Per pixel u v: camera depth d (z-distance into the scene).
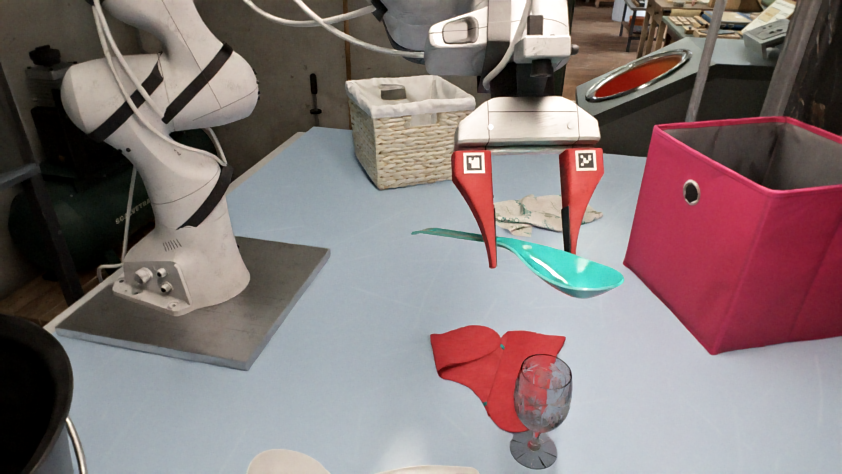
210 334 0.842
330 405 0.746
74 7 2.382
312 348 0.845
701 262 0.842
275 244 1.077
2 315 0.483
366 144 1.355
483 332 0.880
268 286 0.954
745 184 0.742
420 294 0.971
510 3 0.463
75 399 0.749
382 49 0.568
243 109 0.813
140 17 0.706
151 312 0.886
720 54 2.256
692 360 0.835
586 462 0.674
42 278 2.332
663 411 0.746
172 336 0.836
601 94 2.627
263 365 0.811
